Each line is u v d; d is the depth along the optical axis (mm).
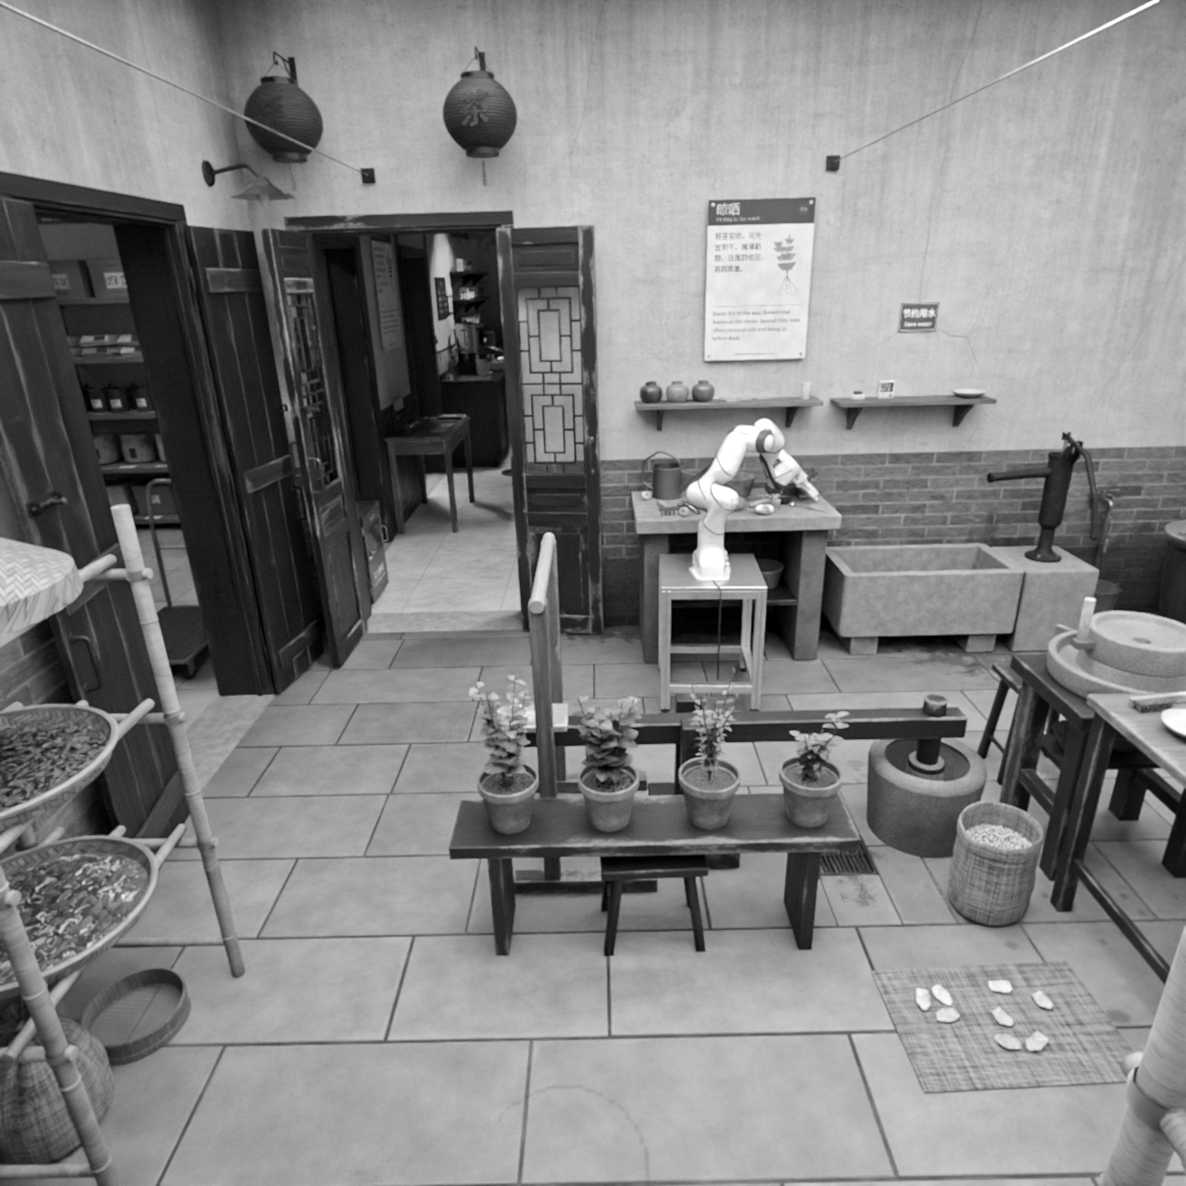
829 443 4128
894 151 3633
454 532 6256
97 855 1999
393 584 5214
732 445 3382
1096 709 2169
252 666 3753
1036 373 4000
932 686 3754
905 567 4298
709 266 3785
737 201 3682
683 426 4093
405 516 6561
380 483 5885
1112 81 3534
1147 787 2676
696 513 3757
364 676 3993
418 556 5741
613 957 2296
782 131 3602
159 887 2612
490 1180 1734
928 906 2452
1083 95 3553
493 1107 1887
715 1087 1920
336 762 3276
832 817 2235
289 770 3229
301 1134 1838
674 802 2317
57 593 1518
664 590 3364
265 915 2484
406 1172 1754
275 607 3745
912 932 2357
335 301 5416
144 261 3112
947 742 2789
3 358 2014
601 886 2529
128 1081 1972
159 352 3238
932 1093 1893
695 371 3992
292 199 3700
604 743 2100
